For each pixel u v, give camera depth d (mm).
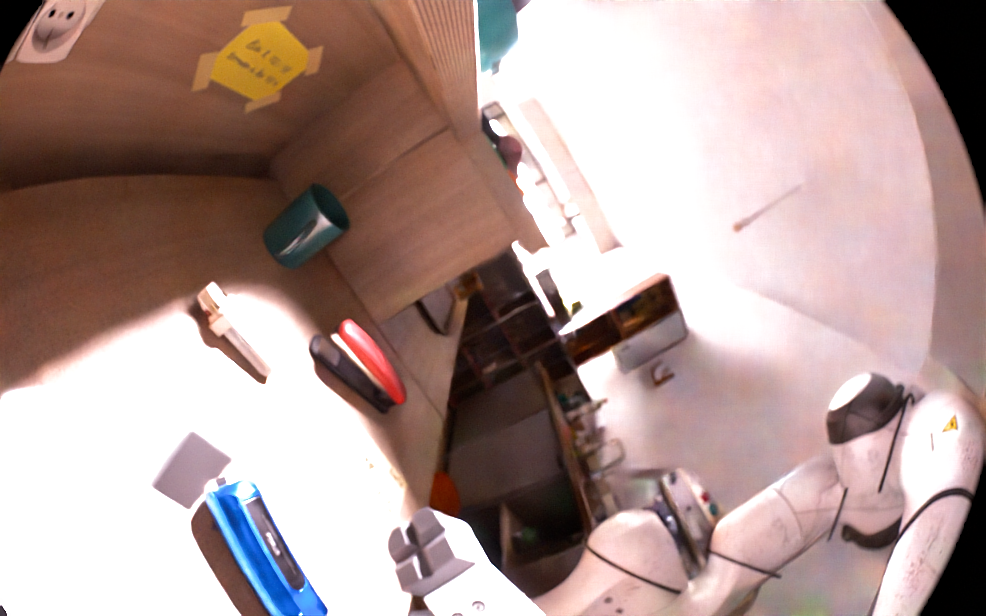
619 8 1708
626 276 4740
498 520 1706
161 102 171
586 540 345
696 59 1466
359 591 236
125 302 163
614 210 5283
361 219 505
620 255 5710
